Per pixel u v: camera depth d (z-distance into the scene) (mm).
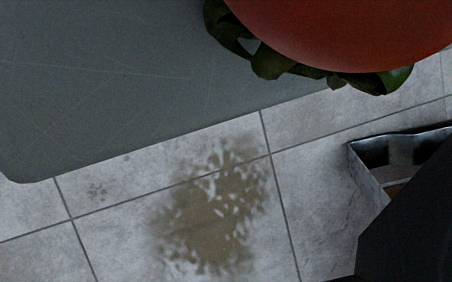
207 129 1254
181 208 1311
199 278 1388
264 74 150
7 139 171
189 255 1359
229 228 1351
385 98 1299
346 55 119
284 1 111
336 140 1316
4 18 159
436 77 1302
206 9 162
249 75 176
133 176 1264
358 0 107
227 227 1349
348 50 118
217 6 157
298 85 181
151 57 169
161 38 168
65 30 162
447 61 1292
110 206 1282
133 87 172
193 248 1354
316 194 1359
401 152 1333
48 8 160
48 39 163
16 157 173
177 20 167
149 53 169
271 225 1369
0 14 158
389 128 1329
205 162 1281
